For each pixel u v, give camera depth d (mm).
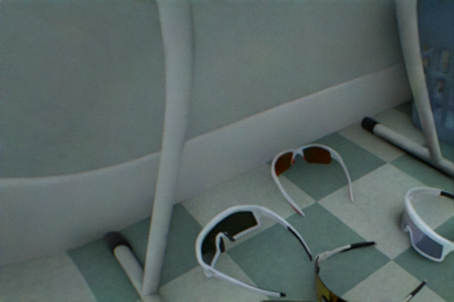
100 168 492
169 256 523
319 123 711
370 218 583
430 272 511
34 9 416
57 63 431
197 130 548
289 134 676
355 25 630
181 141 349
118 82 456
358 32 642
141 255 524
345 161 686
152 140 511
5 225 479
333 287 491
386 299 479
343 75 678
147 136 504
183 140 350
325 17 582
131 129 487
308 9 557
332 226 570
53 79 434
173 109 328
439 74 634
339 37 620
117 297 475
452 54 594
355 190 629
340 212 592
